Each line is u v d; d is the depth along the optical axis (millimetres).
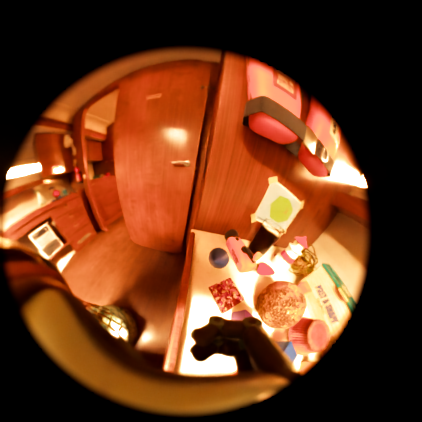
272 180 156
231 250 217
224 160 165
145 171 545
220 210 250
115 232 1232
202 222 286
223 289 139
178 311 92
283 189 158
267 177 158
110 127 622
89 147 619
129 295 590
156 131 356
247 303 116
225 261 162
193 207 757
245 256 178
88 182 688
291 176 127
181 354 53
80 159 476
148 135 374
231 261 206
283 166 122
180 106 234
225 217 261
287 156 101
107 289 560
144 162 501
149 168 529
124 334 253
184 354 53
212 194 226
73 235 653
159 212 752
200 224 292
